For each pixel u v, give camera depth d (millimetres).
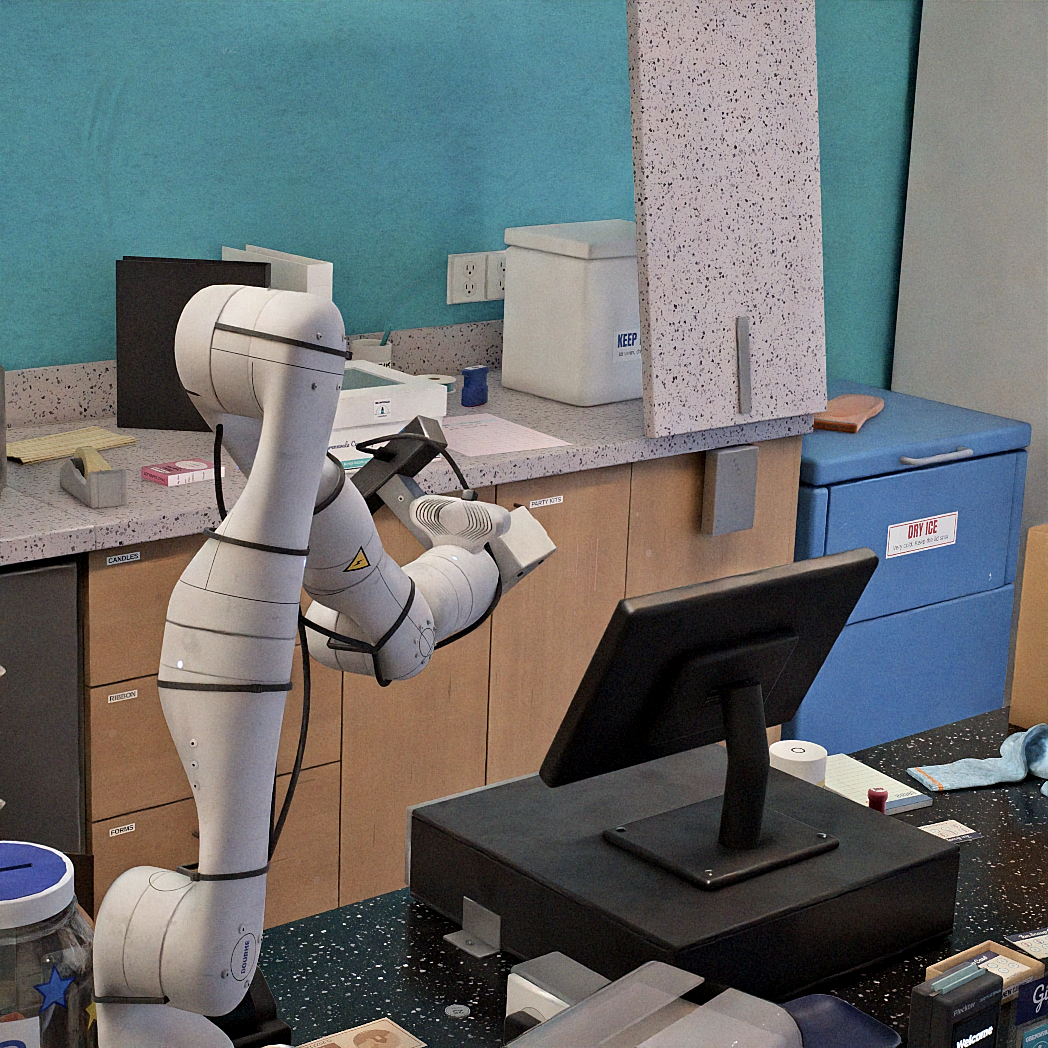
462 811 2335
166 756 3477
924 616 4670
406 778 3811
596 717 2156
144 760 3452
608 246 4153
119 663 3382
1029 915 2385
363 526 1686
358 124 4206
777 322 4108
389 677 1775
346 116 4184
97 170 3873
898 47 5130
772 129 4057
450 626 1861
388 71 4223
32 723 3312
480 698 3881
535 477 3817
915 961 2267
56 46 3770
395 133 4266
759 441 4196
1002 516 4768
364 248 4279
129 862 3477
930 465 4599
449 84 4323
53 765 3352
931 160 5145
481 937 2268
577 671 4020
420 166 4322
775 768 2491
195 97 3966
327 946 2249
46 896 1720
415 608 1766
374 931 2287
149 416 3884
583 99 4551
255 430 1620
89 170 3863
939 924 2304
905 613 4629
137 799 3460
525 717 3962
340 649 1762
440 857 2308
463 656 3833
